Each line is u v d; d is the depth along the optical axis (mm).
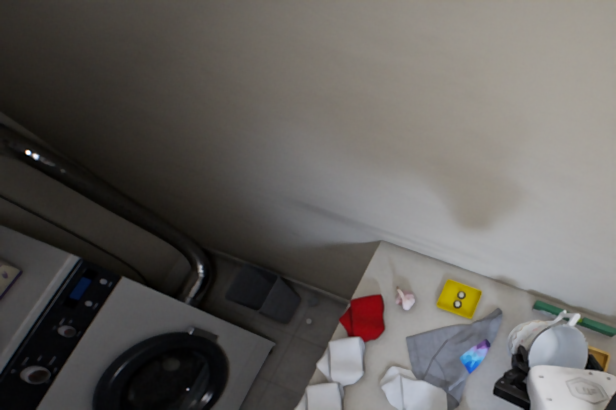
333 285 1547
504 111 396
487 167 493
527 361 334
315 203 821
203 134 704
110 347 962
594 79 324
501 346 798
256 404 1678
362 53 392
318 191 757
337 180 683
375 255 864
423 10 322
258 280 1688
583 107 355
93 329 902
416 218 709
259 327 1779
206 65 503
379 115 476
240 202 1002
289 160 678
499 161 474
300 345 1750
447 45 347
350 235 927
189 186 1034
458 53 351
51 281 778
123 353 996
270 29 404
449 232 712
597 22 280
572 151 412
